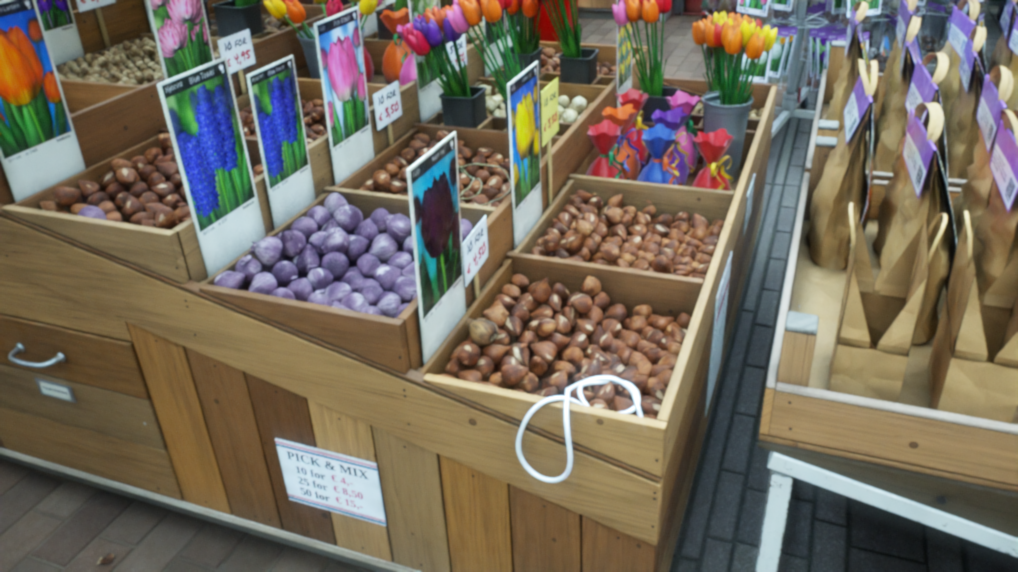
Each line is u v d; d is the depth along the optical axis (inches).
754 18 129.50
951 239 51.01
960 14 70.93
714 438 78.28
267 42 83.72
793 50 142.58
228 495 64.46
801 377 41.74
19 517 72.97
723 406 82.36
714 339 65.85
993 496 40.00
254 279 55.49
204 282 55.50
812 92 169.23
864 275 46.36
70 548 69.55
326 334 51.63
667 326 59.57
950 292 44.15
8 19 56.61
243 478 62.60
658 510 48.40
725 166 83.71
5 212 57.57
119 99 67.22
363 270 59.85
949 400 41.70
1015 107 66.65
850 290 40.41
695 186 76.06
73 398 65.40
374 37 101.76
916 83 55.77
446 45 85.28
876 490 42.23
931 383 45.82
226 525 70.80
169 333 57.14
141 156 67.80
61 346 62.64
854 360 42.02
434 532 57.29
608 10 234.02
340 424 55.39
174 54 71.58
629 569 51.92
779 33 134.52
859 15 71.96
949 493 40.81
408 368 50.98
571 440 48.38
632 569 51.82
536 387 52.73
